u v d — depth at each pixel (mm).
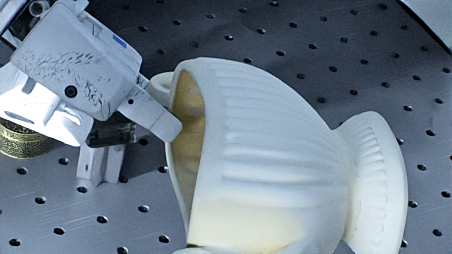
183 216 854
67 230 1443
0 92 1303
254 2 1838
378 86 1741
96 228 1453
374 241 775
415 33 1849
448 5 1819
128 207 1487
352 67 1763
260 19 1810
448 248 1527
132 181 1520
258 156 735
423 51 1820
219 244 709
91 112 838
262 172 723
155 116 902
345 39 1813
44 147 1522
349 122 851
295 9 1843
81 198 1484
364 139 813
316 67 1749
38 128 1411
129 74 842
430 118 1708
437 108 1727
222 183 711
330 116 1675
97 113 839
